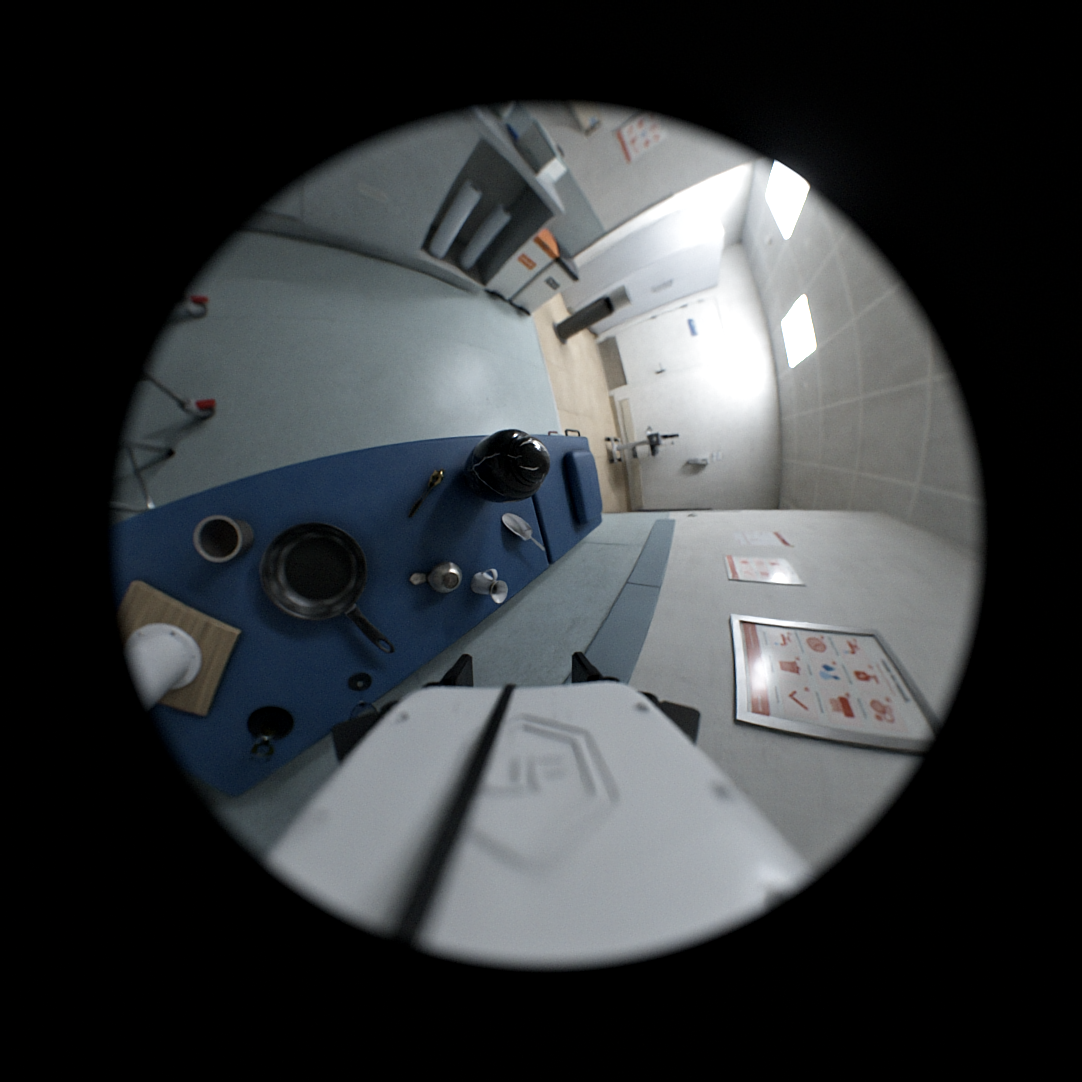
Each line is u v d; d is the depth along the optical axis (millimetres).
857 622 227
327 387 513
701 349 1884
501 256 725
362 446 686
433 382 904
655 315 1972
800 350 874
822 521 685
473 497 576
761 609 442
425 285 695
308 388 454
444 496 503
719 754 196
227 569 139
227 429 251
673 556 905
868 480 550
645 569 836
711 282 1242
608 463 2953
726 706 268
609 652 493
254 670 150
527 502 761
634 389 2761
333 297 387
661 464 3046
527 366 1489
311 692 225
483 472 407
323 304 370
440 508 496
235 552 135
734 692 285
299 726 185
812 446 1130
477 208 449
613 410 3136
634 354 2476
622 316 2132
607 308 1397
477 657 592
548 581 988
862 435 534
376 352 633
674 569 803
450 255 653
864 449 542
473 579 575
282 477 213
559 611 749
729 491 2494
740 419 2001
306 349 396
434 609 483
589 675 98
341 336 487
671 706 69
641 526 1403
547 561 874
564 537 970
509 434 399
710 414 2242
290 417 428
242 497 159
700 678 350
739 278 1064
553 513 894
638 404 2841
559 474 922
